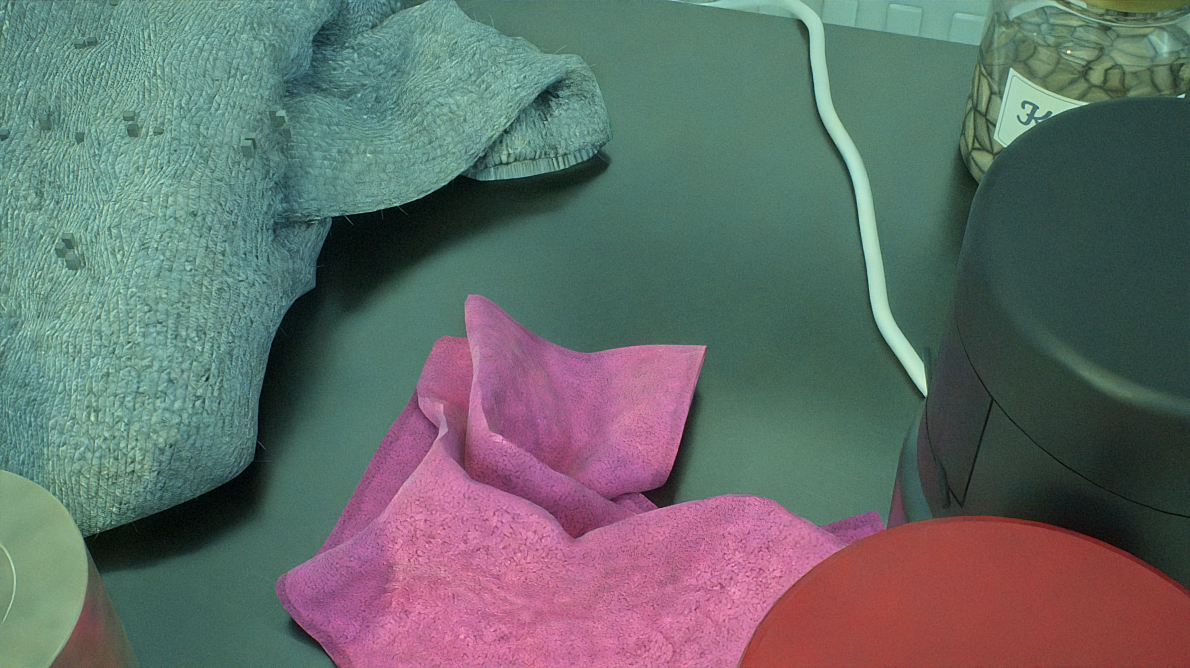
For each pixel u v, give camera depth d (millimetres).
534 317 580
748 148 633
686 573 485
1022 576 232
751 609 482
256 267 537
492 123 604
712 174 624
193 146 531
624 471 517
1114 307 240
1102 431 238
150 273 515
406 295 587
